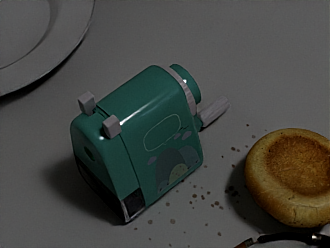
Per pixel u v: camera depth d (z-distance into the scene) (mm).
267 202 484
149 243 512
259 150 504
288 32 618
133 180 493
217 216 520
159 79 488
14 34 642
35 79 587
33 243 521
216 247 505
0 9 663
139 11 650
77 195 542
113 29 640
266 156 499
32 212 537
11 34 642
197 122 546
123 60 617
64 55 601
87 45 632
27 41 635
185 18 639
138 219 525
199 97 507
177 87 487
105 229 522
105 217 528
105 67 614
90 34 639
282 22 626
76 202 538
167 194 535
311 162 498
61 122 584
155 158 497
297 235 498
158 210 527
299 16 628
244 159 546
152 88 484
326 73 588
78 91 602
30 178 555
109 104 479
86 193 542
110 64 616
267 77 591
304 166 496
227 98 582
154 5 653
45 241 521
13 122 589
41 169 559
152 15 646
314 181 487
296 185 485
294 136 511
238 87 588
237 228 512
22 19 652
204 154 552
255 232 509
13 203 543
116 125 460
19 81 590
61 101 597
